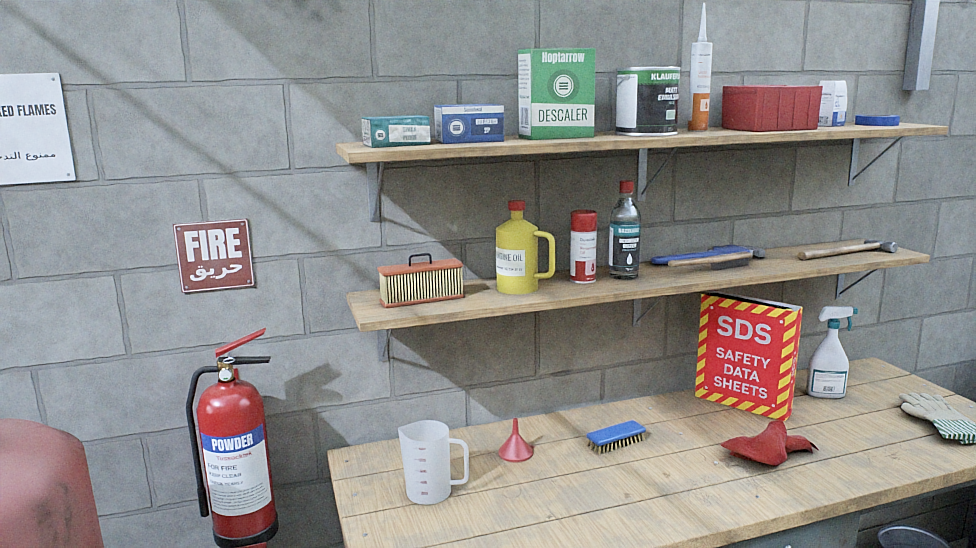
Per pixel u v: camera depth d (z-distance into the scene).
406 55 1.647
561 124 1.637
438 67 1.676
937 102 2.172
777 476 1.642
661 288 1.736
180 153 1.549
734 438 1.721
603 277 1.829
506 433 1.867
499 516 1.514
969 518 2.738
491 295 1.695
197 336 1.656
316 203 1.667
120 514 1.702
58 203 1.498
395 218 1.734
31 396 1.574
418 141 1.542
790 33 1.949
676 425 1.892
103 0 1.432
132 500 1.703
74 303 1.556
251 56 1.545
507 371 1.934
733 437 1.823
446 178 1.749
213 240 1.610
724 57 1.904
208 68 1.525
